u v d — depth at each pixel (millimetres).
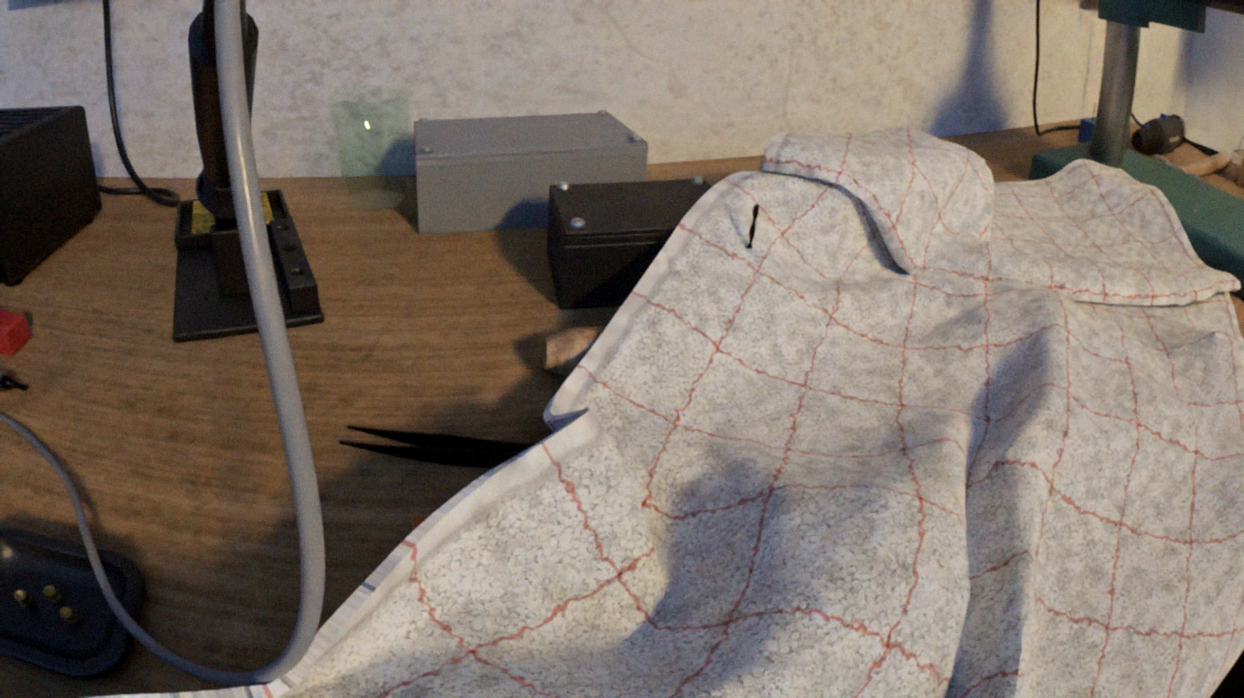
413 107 522
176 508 166
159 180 518
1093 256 196
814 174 280
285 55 515
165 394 232
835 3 487
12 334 244
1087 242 214
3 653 81
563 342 237
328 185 499
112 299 311
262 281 70
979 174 268
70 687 83
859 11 487
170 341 274
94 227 411
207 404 228
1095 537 50
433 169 390
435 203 395
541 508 131
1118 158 257
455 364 258
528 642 100
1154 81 469
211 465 191
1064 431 90
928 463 111
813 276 264
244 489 180
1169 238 150
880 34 491
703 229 273
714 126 518
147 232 406
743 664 70
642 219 293
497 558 122
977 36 484
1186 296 100
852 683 54
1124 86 247
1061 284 177
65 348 257
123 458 188
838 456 146
